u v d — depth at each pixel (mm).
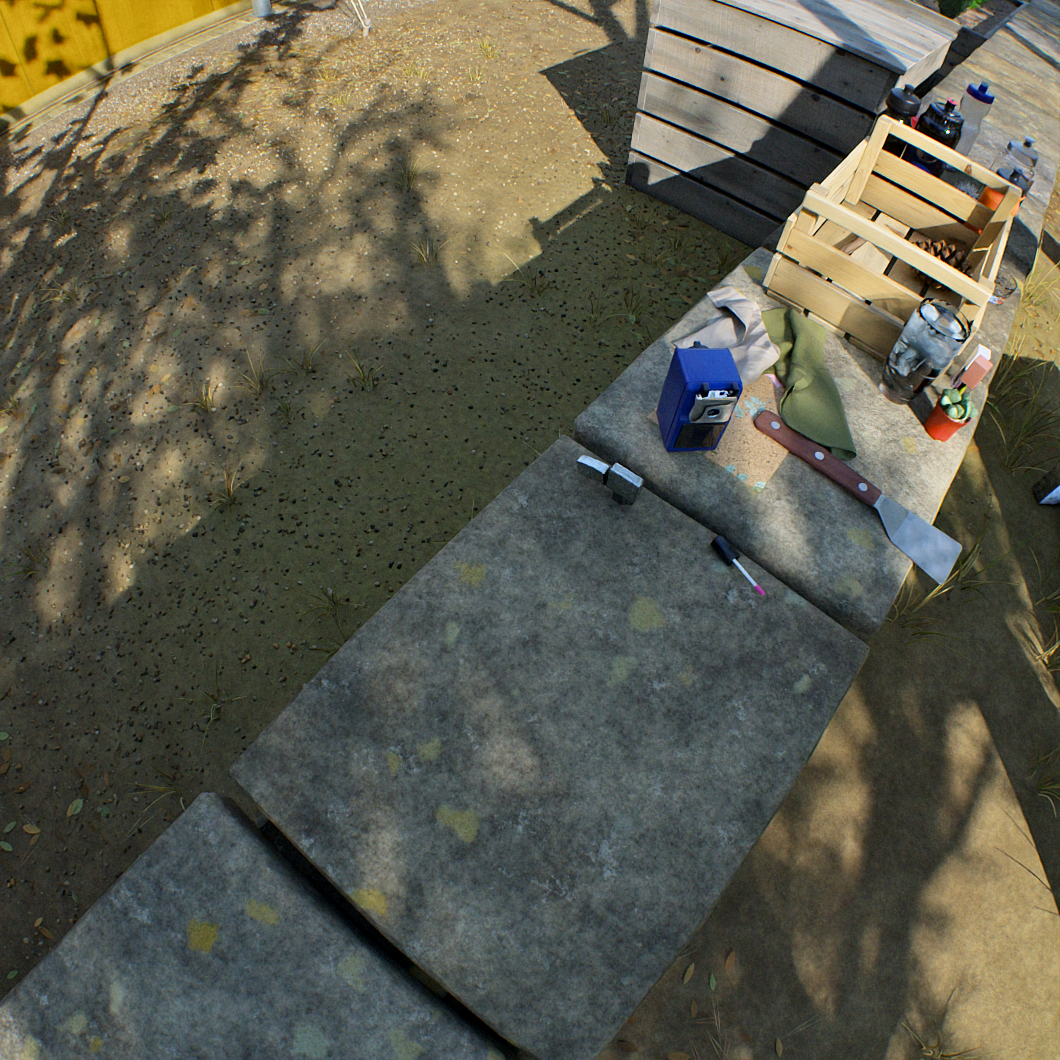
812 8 1542
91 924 481
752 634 663
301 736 591
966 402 749
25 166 2393
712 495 744
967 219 957
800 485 758
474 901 528
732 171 1947
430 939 509
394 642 642
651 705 623
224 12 3215
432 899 526
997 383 1889
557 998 488
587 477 748
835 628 669
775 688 635
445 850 548
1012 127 1446
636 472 780
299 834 546
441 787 576
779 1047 1001
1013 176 889
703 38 1650
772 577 697
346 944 502
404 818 560
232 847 534
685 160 2031
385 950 562
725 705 625
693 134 1960
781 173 1864
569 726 610
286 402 1668
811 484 759
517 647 646
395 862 540
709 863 550
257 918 505
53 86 2693
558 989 492
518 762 591
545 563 692
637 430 785
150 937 484
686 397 677
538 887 536
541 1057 462
